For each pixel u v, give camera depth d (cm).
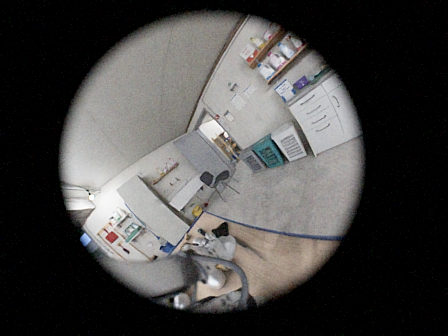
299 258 7.6
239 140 197.2
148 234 148.6
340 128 50.7
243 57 83.4
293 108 75.3
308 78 62.1
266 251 12.5
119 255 95.5
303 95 59.4
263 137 150.0
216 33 64.6
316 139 75.3
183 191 180.4
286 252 9.8
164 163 221.1
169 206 197.5
